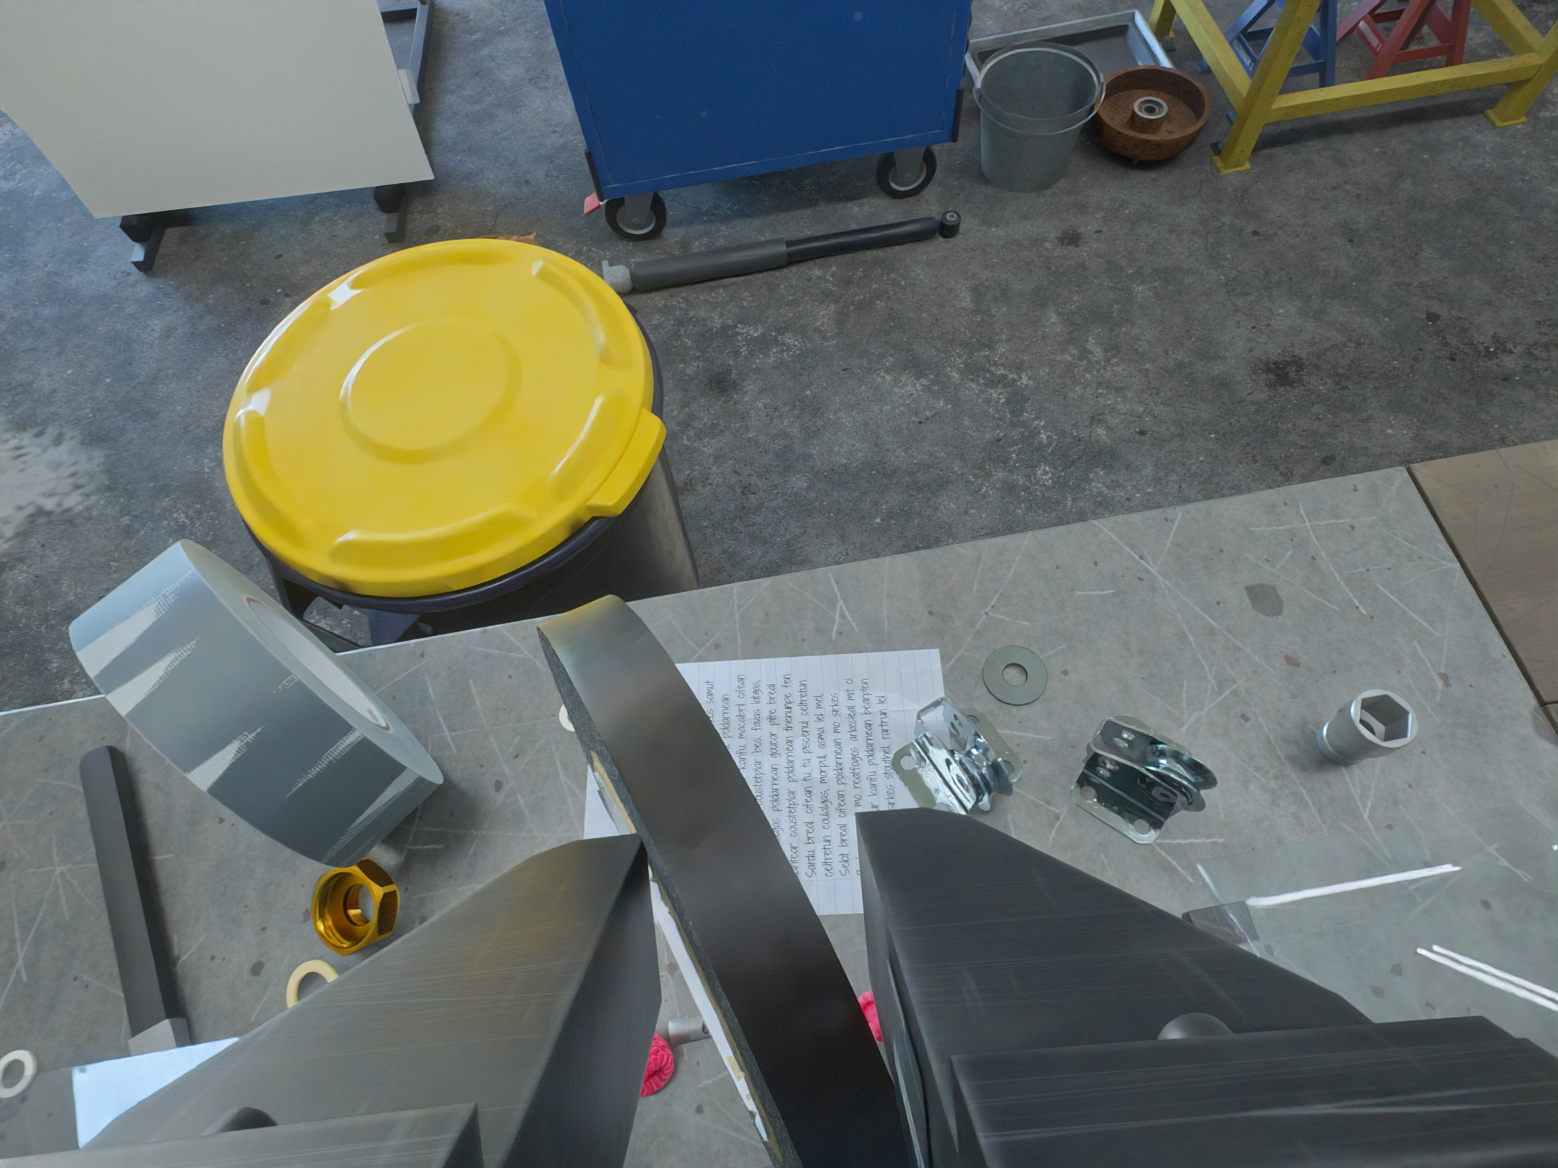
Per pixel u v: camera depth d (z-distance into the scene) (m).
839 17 1.452
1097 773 0.418
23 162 2.088
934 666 0.452
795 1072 0.099
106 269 1.914
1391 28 1.998
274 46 1.698
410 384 0.968
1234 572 0.464
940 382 1.646
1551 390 1.559
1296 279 1.701
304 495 0.923
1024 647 0.452
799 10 1.431
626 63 1.462
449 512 0.903
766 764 0.435
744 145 1.631
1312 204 1.782
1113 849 0.408
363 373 0.979
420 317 1.021
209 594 0.324
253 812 0.321
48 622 1.541
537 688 0.460
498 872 0.421
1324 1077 0.052
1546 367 1.580
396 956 0.095
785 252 1.753
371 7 1.680
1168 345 1.651
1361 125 1.870
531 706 0.456
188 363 1.781
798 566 1.497
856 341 1.700
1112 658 0.448
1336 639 0.445
